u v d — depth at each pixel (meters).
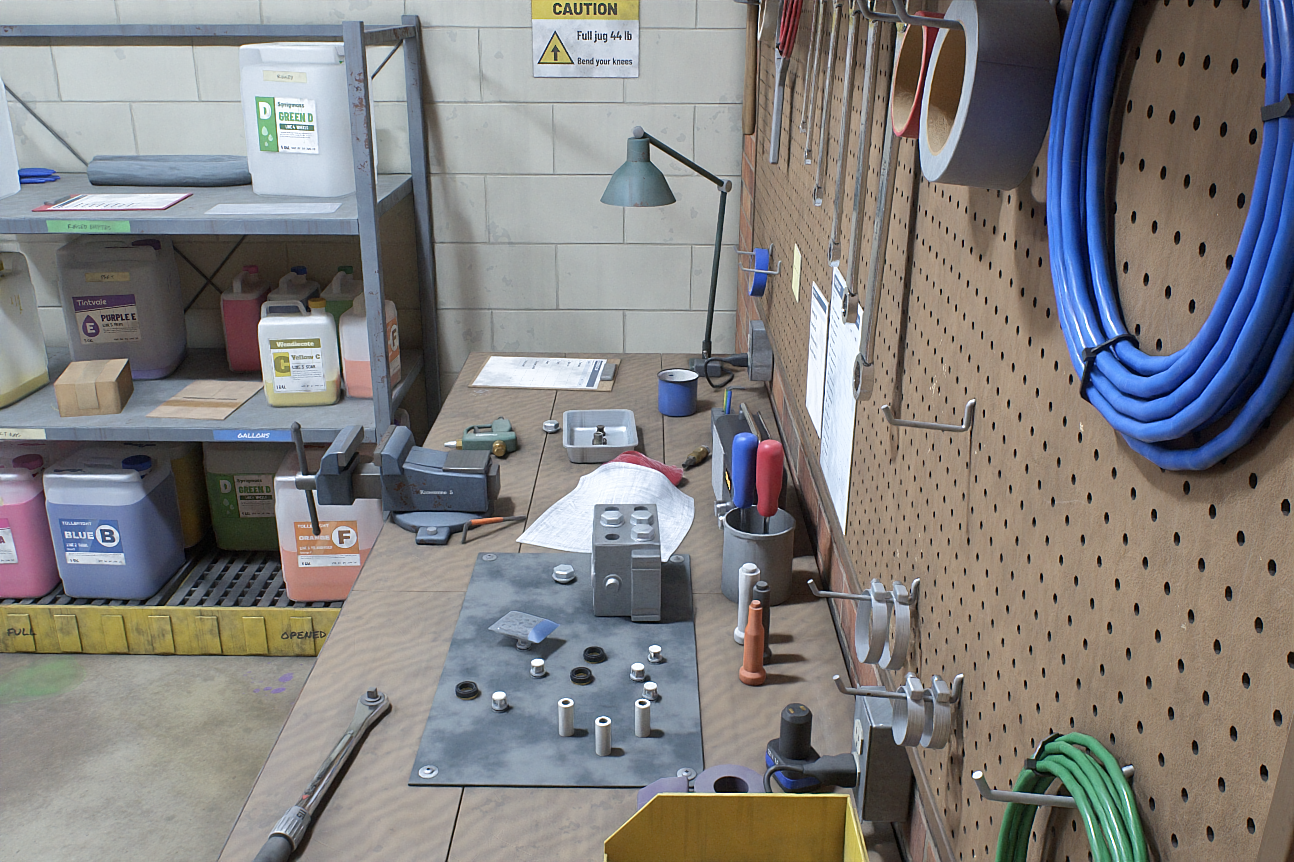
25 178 3.195
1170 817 0.522
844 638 1.546
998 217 0.789
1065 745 0.603
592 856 1.172
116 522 3.064
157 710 2.937
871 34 1.131
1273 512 0.438
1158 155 0.540
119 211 2.787
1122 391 0.538
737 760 1.320
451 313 3.515
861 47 1.308
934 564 0.960
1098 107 0.581
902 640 0.997
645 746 1.337
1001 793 0.569
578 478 2.081
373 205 2.700
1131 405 0.524
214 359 3.436
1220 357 0.440
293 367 2.996
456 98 3.285
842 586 1.565
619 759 1.314
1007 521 0.765
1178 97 0.519
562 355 2.781
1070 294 0.598
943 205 0.938
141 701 2.974
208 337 3.546
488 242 3.435
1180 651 0.514
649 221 3.409
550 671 1.484
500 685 1.453
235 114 3.303
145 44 3.234
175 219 2.714
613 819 1.225
